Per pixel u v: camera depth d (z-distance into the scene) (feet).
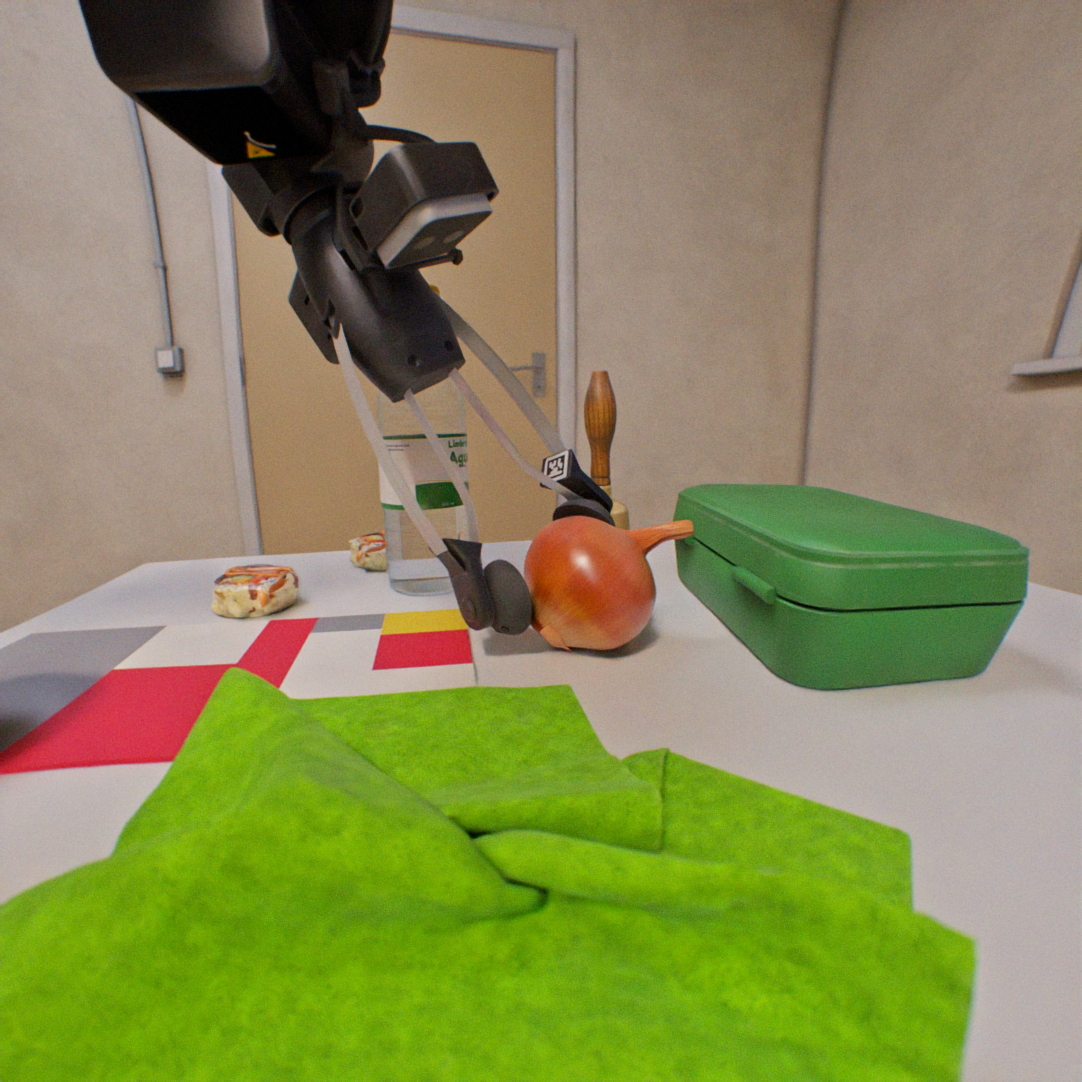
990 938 0.354
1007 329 3.676
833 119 5.152
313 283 0.748
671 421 5.935
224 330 4.755
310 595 1.206
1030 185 3.482
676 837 0.471
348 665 0.832
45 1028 0.269
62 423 4.706
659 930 0.365
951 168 3.995
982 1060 0.287
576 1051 0.271
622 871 0.328
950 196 4.017
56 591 5.130
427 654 0.876
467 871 0.333
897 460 4.886
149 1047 0.281
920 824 0.466
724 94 4.992
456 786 0.547
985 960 0.340
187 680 0.762
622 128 4.923
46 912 0.292
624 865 0.330
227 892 0.304
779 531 0.768
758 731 0.650
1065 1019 0.309
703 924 0.341
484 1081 0.271
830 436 5.859
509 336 5.363
